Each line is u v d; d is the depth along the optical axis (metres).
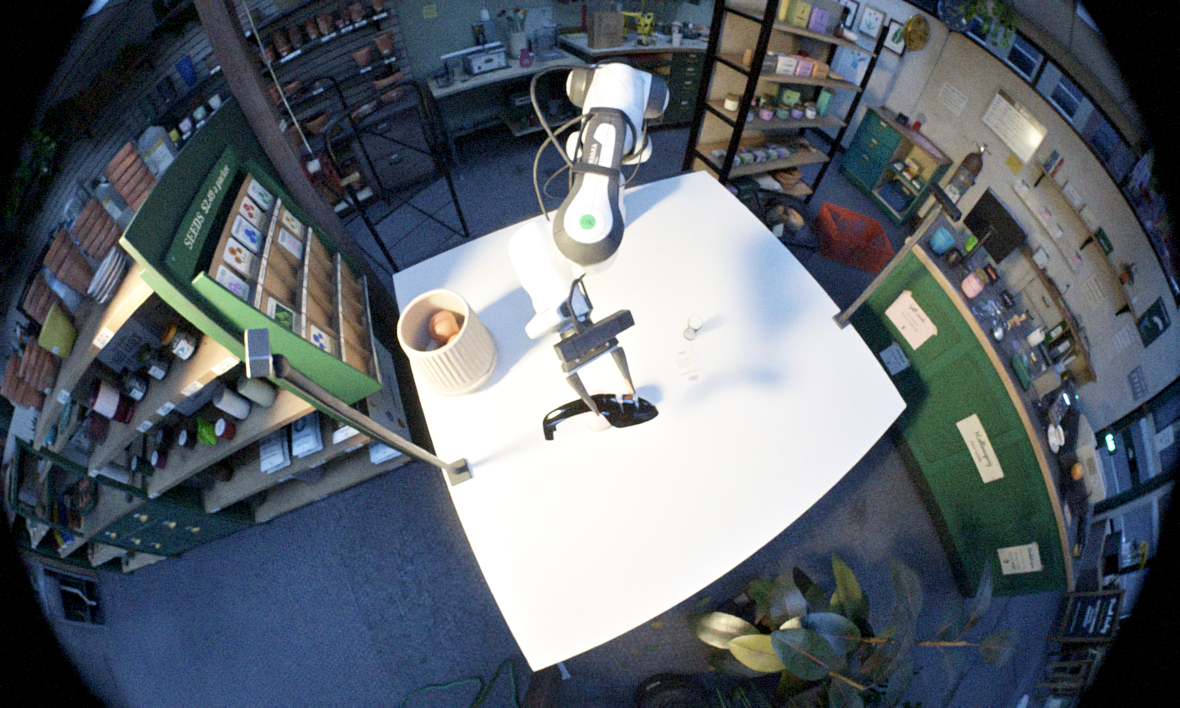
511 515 0.795
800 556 1.370
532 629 0.663
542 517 0.795
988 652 0.220
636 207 1.301
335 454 1.126
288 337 0.631
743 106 1.454
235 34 0.387
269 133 0.715
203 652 0.808
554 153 2.816
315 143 1.897
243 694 0.760
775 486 0.819
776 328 1.048
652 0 2.305
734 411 0.921
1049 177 0.903
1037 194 1.152
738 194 2.209
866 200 2.743
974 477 1.051
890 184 2.599
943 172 2.021
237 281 0.520
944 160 1.853
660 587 0.713
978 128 1.471
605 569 0.737
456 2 1.779
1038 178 1.075
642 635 1.240
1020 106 0.911
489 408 0.924
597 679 1.138
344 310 0.946
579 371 0.977
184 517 0.850
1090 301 0.845
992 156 1.470
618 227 0.458
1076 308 1.029
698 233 1.240
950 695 0.251
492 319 1.056
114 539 0.517
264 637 1.023
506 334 1.031
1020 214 1.418
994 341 0.893
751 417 0.912
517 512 0.799
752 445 0.874
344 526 1.419
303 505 1.356
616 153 0.465
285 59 1.293
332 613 1.188
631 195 1.337
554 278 0.542
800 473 0.832
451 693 1.065
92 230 0.220
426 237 2.331
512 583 0.717
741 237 1.239
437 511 1.495
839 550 1.360
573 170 0.453
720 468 0.848
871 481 1.517
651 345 1.016
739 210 1.317
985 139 1.457
